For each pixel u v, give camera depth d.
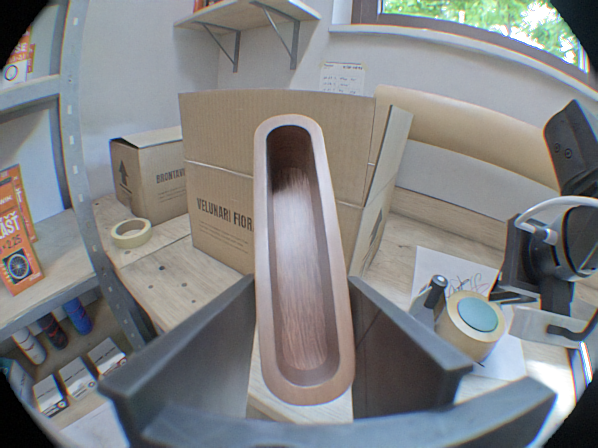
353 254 0.301
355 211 0.279
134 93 0.659
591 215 0.081
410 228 0.647
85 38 0.411
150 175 0.490
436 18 0.534
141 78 0.656
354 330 0.072
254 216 0.085
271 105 0.272
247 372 0.067
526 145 0.344
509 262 0.172
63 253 0.388
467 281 0.444
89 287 0.360
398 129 0.298
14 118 0.314
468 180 0.590
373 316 0.054
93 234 0.349
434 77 0.541
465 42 0.429
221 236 0.421
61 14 0.289
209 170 0.379
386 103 0.486
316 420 0.212
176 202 0.575
